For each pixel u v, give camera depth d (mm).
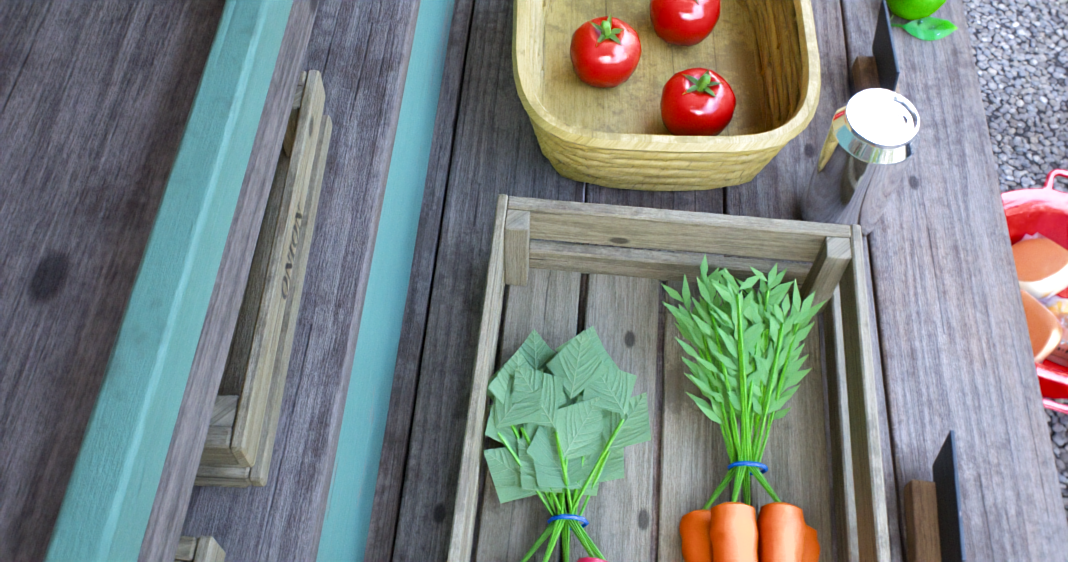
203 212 233
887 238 851
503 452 708
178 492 228
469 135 907
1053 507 731
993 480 741
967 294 823
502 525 716
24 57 281
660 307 816
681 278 817
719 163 817
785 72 878
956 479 663
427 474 743
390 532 721
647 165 818
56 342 235
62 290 242
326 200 649
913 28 969
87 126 268
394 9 737
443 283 827
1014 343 800
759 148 785
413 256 840
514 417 708
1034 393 777
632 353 786
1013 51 2047
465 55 968
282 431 567
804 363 782
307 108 610
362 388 655
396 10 737
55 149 264
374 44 719
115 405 207
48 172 260
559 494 707
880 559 621
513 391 715
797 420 758
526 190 876
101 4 292
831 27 977
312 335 598
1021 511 729
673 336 794
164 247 227
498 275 736
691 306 808
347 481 628
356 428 645
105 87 275
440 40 909
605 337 794
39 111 271
